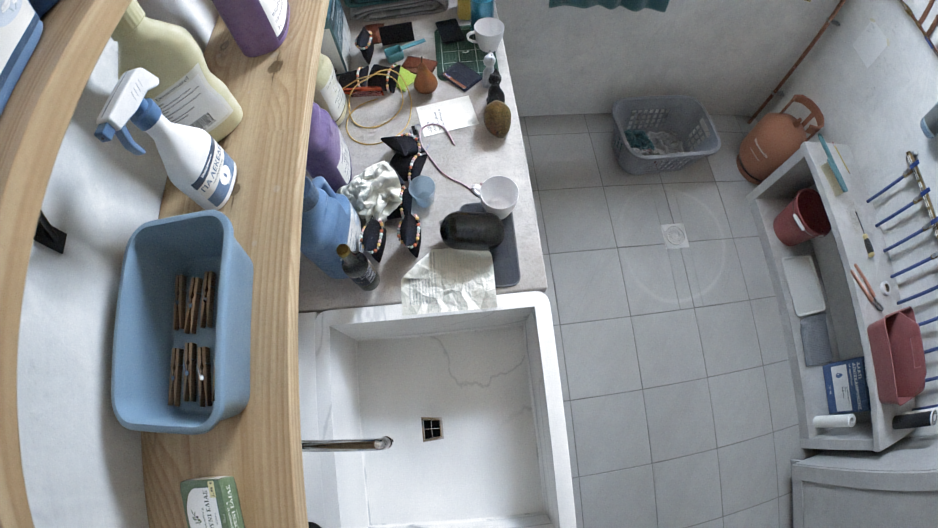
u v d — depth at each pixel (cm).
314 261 81.3
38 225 28.2
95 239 37.9
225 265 38.4
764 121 172.9
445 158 102.3
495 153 102.5
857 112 134.2
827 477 123.9
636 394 170.3
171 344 44.6
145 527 37.4
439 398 104.6
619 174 202.0
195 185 43.9
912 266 111.7
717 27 150.7
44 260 29.4
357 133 105.3
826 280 173.7
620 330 178.8
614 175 201.8
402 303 91.5
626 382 172.0
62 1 16.5
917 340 98.7
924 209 104.4
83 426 32.1
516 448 100.5
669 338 177.1
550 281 186.0
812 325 167.8
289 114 54.7
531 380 104.3
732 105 205.8
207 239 44.3
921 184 100.5
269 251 48.4
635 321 179.8
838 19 126.2
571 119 212.3
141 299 40.7
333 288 92.8
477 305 91.1
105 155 39.2
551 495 85.2
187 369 42.8
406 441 101.4
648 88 193.9
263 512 39.3
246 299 44.5
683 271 186.3
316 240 74.1
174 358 43.2
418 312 90.8
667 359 174.3
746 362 172.5
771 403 166.1
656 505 155.5
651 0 121.2
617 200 197.6
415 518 95.4
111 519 32.0
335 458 81.9
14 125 12.4
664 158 177.2
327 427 83.6
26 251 12.9
